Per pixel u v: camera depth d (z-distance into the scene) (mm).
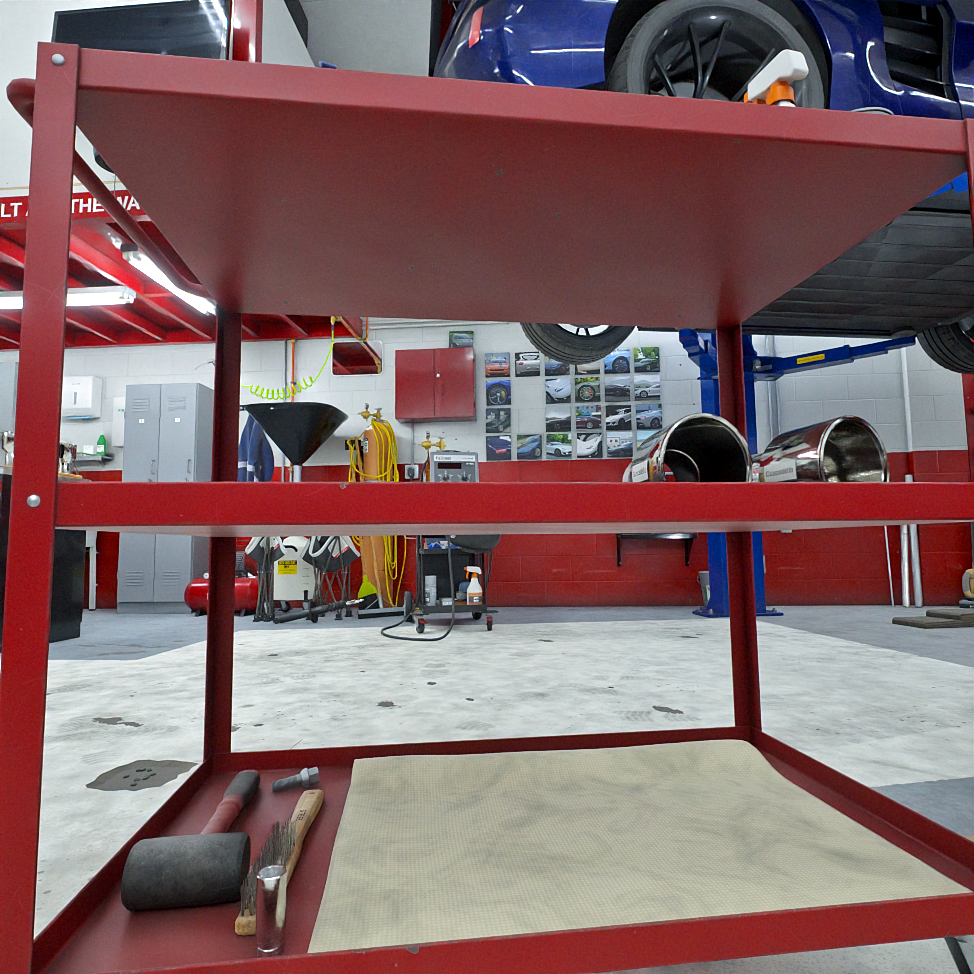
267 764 928
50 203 487
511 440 5149
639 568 4970
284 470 5284
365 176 627
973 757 1416
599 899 572
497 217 708
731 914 506
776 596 4865
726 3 1937
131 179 627
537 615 4387
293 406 4489
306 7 4383
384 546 4824
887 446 4900
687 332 3507
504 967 479
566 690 2116
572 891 587
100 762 1454
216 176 624
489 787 837
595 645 3052
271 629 3805
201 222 711
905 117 596
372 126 552
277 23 3694
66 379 5382
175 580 4808
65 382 5380
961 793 1216
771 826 720
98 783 1338
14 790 446
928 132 598
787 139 579
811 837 690
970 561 4716
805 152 597
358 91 530
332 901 574
